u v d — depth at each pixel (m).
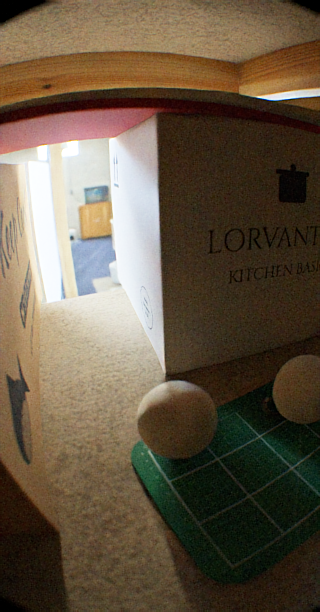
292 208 0.316
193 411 0.231
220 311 0.348
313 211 0.327
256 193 0.296
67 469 0.247
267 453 0.257
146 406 0.243
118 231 0.546
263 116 0.252
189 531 0.191
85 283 4.066
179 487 0.231
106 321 0.489
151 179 0.285
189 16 0.232
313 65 0.272
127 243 0.465
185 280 0.318
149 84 0.404
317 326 0.421
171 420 0.226
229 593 0.137
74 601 0.127
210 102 0.228
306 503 0.200
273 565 0.155
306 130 0.280
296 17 0.188
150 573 0.158
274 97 0.397
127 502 0.219
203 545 0.178
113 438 0.284
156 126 0.239
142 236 0.362
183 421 0.226
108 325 0.478
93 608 0.123
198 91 0.213
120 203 0.476
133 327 0.472
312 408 0.249
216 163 0.270
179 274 0.313
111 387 0.353
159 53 0.377
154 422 0.230
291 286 0.366
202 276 0.321
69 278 2.212
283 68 0.327
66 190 5.788
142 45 0.338
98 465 0.254
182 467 0.250
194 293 0.328
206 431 0.232
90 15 0.207
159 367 0.385
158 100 0.211
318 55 0.253
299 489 0.215
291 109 0.236
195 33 0.291
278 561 0.157
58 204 1.943
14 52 0.260
